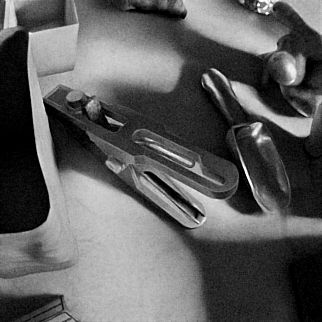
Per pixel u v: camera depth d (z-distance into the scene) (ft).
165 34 1.290
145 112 1.113
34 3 1.118
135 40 1.250
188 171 0.740
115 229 0.931
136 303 0.849
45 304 0.797
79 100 0.880
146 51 1.233
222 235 0.975
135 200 0.978
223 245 0.962
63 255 0.666
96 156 0.980
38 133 0.542
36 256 0.605
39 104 0.688
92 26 1.251
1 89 0.714
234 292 0.903
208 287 0.900
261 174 1.067
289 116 1.218
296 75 1.122
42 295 0.810
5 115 0.809
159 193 1.000
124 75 1.166
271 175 1.062
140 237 0.933
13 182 0.933
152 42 1.259
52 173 0.706
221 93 1.096
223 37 1.342
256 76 1.275
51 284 0.829
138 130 0.834
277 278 0.940
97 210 0.946
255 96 1.228
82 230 0.913
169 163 0.759
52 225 0.467
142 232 0.941
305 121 1.224
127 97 1.128
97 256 0.889
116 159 0.848
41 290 0.815
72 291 0.832
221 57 1.286
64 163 0.989
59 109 0.919
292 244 0.996
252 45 1.355
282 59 1.039
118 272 0.880
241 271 0.935
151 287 0.876
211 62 1.264
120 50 1.215
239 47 1.332
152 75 1.186
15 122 0.857
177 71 1.214
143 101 1.131
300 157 1.145
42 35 0.908
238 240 0.976
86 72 1.146
